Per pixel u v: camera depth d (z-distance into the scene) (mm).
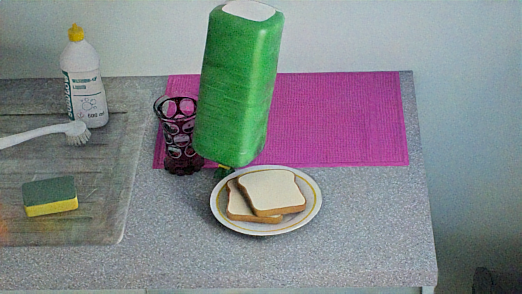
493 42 2449
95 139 2349
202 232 2092
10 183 2244
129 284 2030
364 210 2121
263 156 2264
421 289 2078
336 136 2306
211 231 2094
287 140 2304
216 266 2017
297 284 2015
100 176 2248
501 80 2500
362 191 2166
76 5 2438
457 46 2458
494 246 2757
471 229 2731
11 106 2454
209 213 2135
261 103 2095
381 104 2389
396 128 2319
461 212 2704
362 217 2105
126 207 2155
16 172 2267
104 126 2385
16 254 2068
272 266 2010
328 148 2275
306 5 2417
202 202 2162
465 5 2403
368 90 2433
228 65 2055
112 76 2532
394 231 2069
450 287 2834
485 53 2464
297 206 2093
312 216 2083
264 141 2177
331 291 2075
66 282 2033
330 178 2202
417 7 2409
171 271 2012
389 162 2229
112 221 2126
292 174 2168
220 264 2021
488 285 2551
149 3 2428
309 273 2000
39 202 2140
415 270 1987
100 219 2143
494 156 2612
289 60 2493
